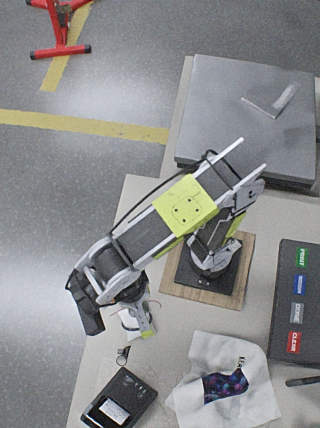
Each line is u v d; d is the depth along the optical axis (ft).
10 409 5.581
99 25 8.678
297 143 4.397
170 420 2.994
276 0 8.963
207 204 2.080
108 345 3.255
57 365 5.859
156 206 2.147
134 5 8.930
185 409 2.931
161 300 3.395
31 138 7.491
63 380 5.767
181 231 2.080
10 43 8.585
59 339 6.019
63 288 6.340
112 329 3.307
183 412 2.943
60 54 8.277
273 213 3.679
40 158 7.306
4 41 8.627
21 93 7.950
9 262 6.531
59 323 6.119
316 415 2.952
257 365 2.954
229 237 2.714
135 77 8.000
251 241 3.533
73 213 6.851
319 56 8.183
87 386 3.122
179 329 3.293
